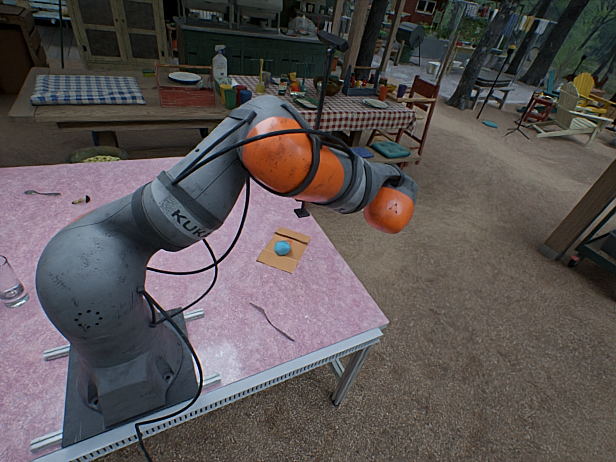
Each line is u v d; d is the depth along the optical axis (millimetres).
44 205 1255
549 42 9770
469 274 2431
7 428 693
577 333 2137
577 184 4244
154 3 3585
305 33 4643
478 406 1628
